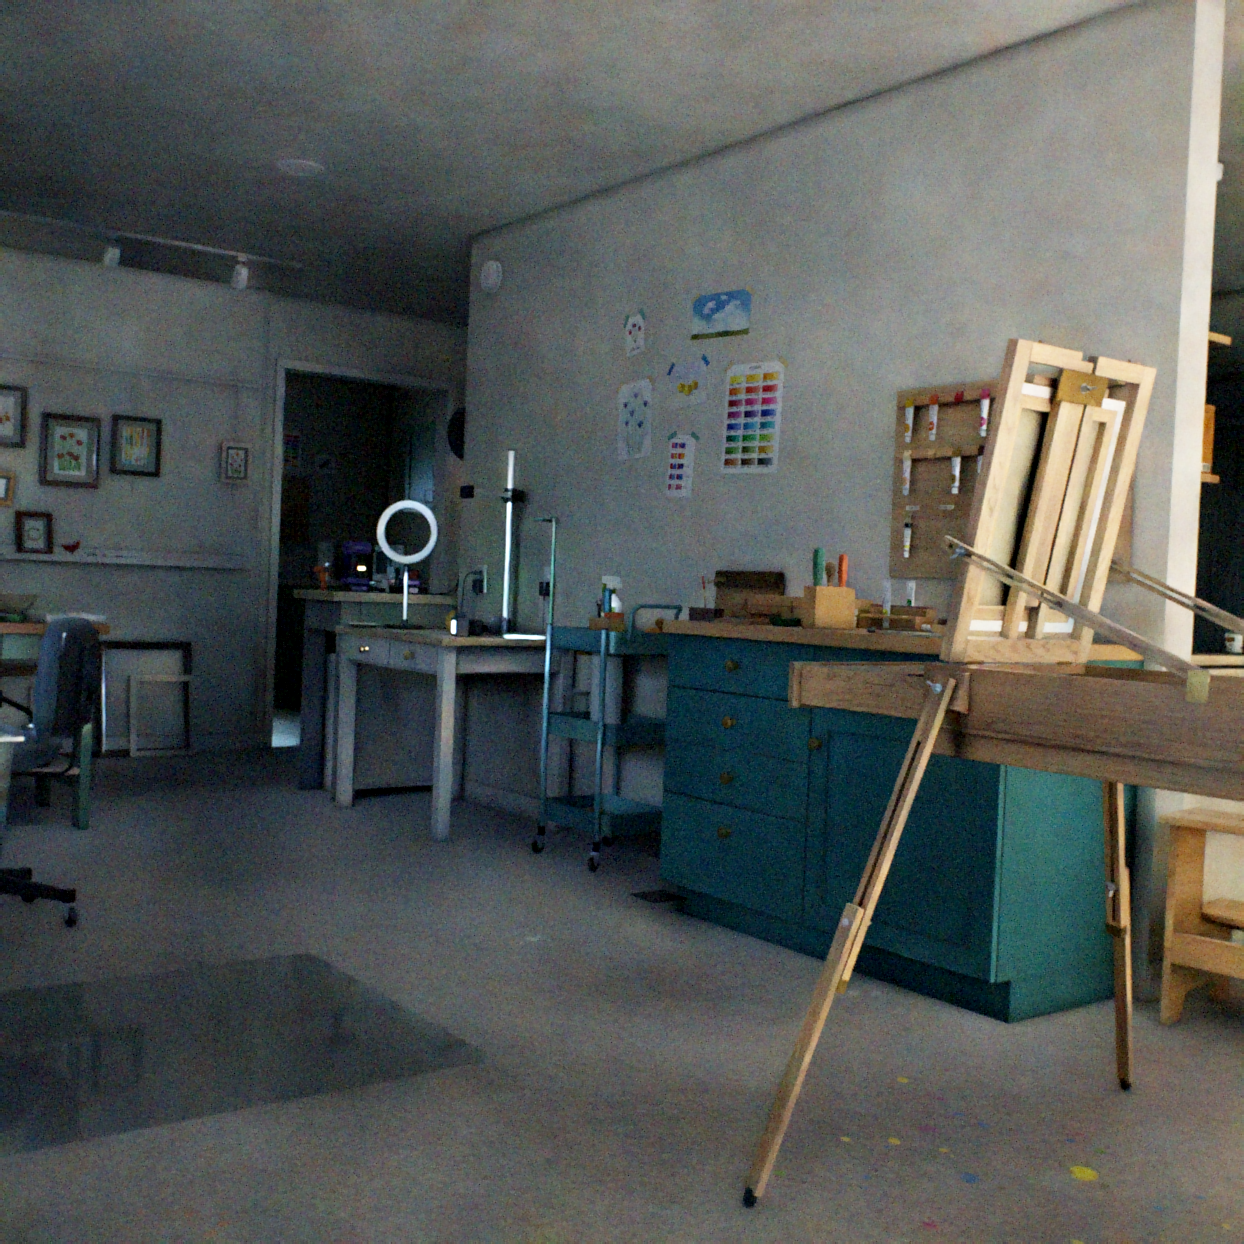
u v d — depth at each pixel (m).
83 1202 2.058
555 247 5.488
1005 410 2.157
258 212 5.740
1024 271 3.671
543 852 4.888
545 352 5.533
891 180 4.057
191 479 7.116
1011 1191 2.231
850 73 3.946
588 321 5.295
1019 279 3.683
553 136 4.610
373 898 4.082
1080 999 3.276
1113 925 2.599
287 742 7.763
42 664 3.421
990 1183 2.259
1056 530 2.316
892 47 3.748
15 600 5.154
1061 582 2.413
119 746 6.950
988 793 3.089
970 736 2.189
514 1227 2.035
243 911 3.861
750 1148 2.360
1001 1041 2.992
